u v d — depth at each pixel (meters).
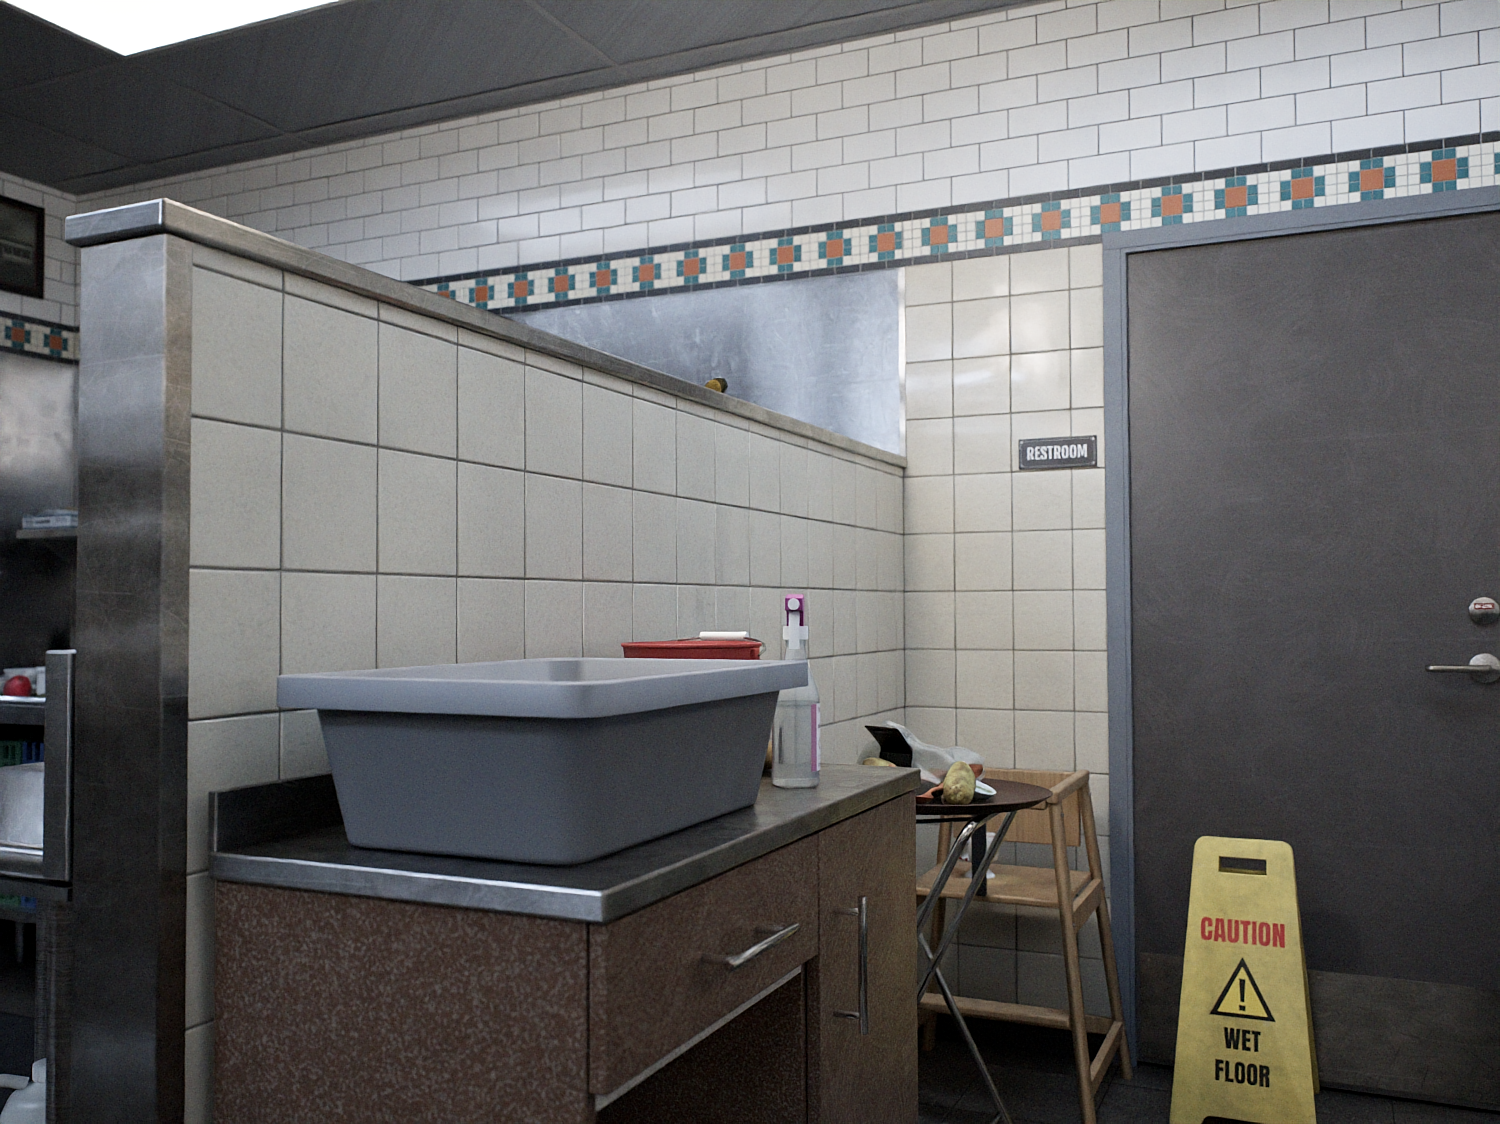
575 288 3.906
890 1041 1.788
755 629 2.556
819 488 2.888
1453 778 2.906
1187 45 3.179
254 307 1.376
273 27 3.460
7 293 4.584
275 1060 1.248
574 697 1.135
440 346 1.664
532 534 1.848
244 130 4.202
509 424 1.801
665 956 1.195
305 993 1.234
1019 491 3.323
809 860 1.525
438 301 1.642
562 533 1.920
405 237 4.183
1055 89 3.312
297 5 3.338
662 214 3.786
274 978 1.251
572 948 1.111
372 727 1.259
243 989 1.267
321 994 1.226
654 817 1.315
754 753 1.527
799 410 3.587
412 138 4.182
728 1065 1.585
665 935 1.196
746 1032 1.576
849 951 1.644
